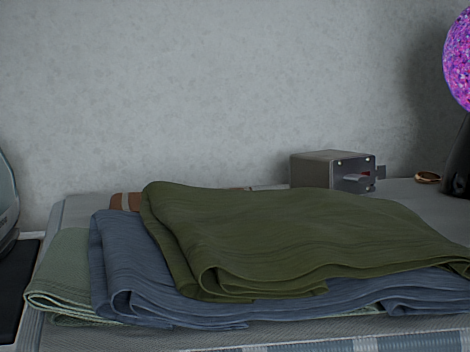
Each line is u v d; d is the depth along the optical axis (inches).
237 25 29.18
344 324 13.96
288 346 13.49
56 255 16.53
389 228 16.62
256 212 17.68
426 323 13.91
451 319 14.07
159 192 18.28
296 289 14.40
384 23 29.99
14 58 28.18
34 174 28.87
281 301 14.34
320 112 30.11
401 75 30.38
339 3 29.63
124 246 15.68
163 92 29.13
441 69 30.58
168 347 13.11
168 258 15.06
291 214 17.56
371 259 15.14
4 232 22.37
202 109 29.43
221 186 29.96
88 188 29.23
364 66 30.11
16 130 28.55
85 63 28.57
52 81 28.49
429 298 14.17
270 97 29.75
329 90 30.04
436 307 14.14
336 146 30.40
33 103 28.50
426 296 14.23
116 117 29.01
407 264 14.95
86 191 29.23
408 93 30.52
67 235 18.13
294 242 15.46
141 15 28.62
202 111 29.44
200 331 13.80
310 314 13.99
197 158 29.67
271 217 17.03
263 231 16.10
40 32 28.19
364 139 30.52
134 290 13.45
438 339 13.85
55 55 28.38
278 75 29.67
